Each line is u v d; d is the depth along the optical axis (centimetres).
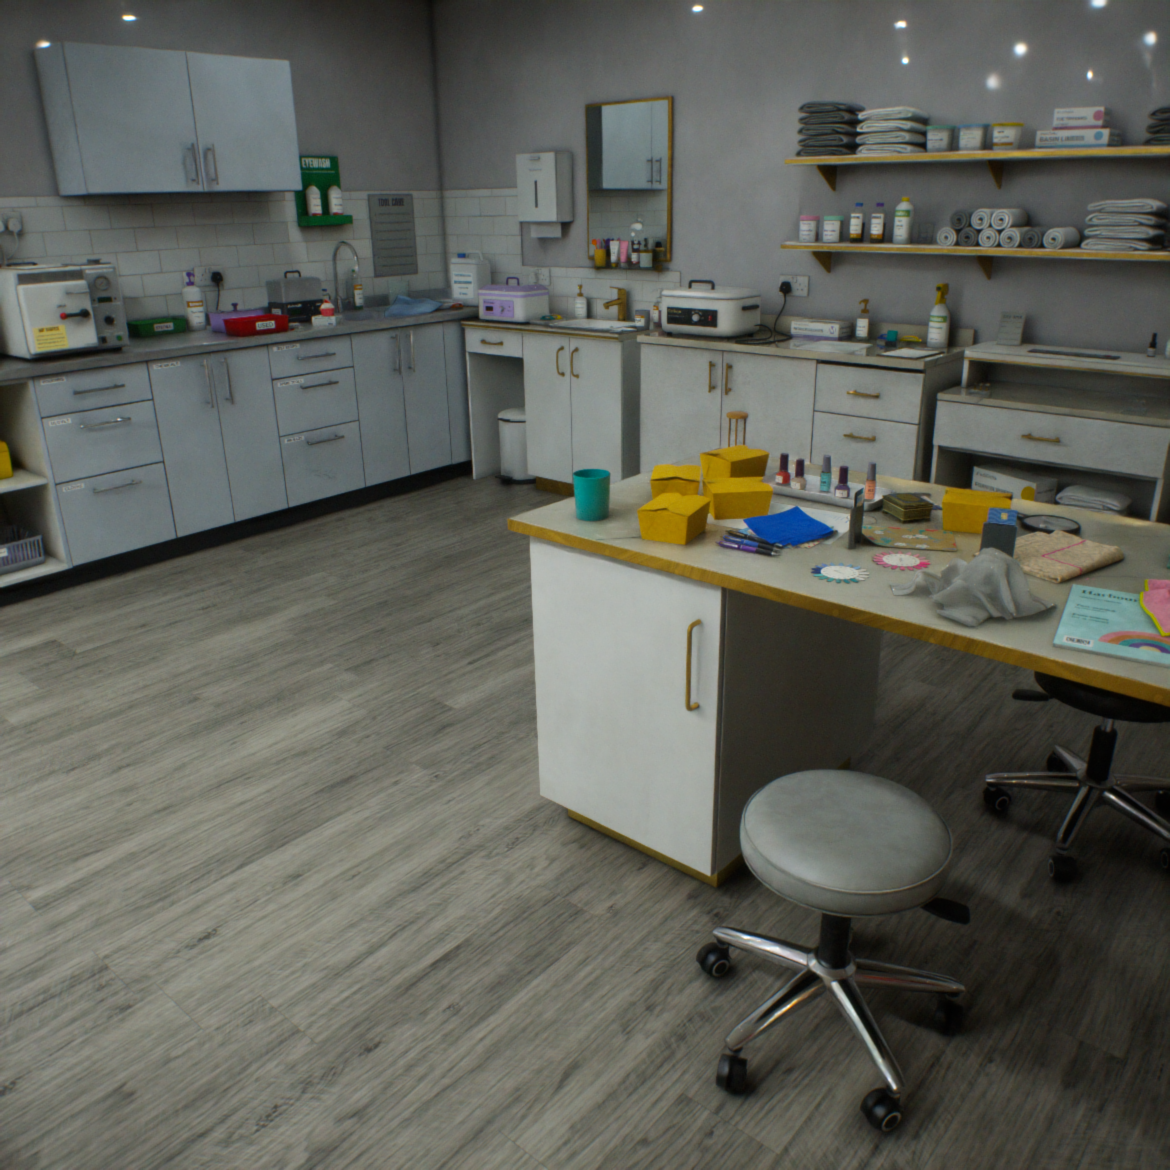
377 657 331.0
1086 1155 153.2
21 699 305.8
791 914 208.5
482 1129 160.4
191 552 435.5
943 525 200.2
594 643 209.8
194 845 234.1
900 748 270.8
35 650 340.2
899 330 407.4
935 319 386.3
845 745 247.7
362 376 475.8
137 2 412.9
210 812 247.0
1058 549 183.8
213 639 346.8
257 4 452.8
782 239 432.9
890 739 275.4
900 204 379.1
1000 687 303.3
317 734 283.2
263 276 487.2
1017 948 197.2
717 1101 164.8
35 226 403.1
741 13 414.2
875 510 213.9
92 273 376.8
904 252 376.2
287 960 197.7
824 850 155.3
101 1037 179.0
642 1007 184.9
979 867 221.7
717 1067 171.5
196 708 298.9
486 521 470.6
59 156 397.8
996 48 355.2
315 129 490.7
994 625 155.6
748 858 162.3
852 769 261.3
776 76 412.6
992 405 352.0
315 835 237.5
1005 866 221.8
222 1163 154.7
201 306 451.4
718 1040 177.1
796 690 218.0
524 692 305.7
